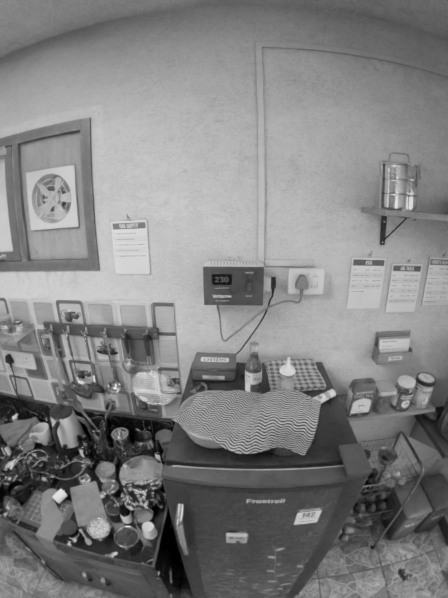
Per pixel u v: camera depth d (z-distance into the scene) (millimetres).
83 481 1056
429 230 988
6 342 1103
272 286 1029
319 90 884
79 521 858
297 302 1061
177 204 1043
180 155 991
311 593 984
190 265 1104
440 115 851
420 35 754
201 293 1133
